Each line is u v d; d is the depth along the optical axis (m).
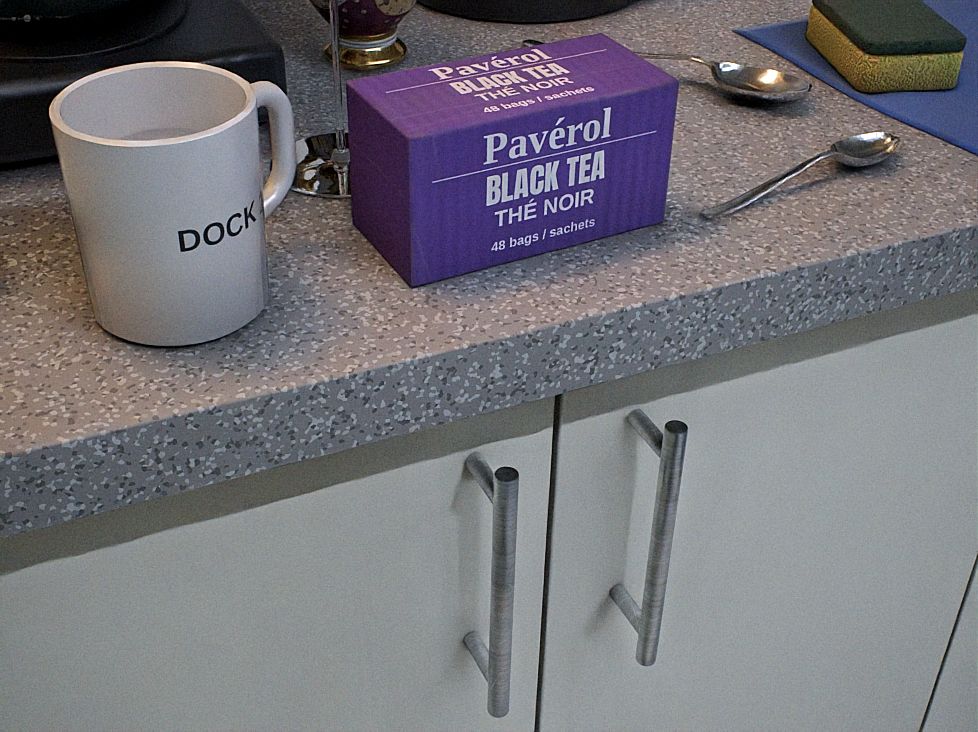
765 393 0.711
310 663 0.679
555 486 0.684
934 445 0.806
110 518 0.573
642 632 0.718
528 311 0.573
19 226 0.628
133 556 0.591
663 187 0.628
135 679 0.633
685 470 0.719
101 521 0.572
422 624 0.699
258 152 0.532
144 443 0.510
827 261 0.615
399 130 0.550
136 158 0.490
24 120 0.655
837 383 0.732
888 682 0.948
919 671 0.958
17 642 0.590
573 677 0.783
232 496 0.595
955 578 0.906
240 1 0.747
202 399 0.517
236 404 0.518
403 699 0.727
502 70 0.603
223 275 0.533
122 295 0.531
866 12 0.791
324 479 0.613
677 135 0.723
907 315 0.725
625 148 0.603
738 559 0.786
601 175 0.605
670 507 0.661
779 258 0.614
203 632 0.635
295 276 0.594
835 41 0.793
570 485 0.687
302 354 0.543
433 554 0.672
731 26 0.862
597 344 0.582
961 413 0.799
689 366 0.674
